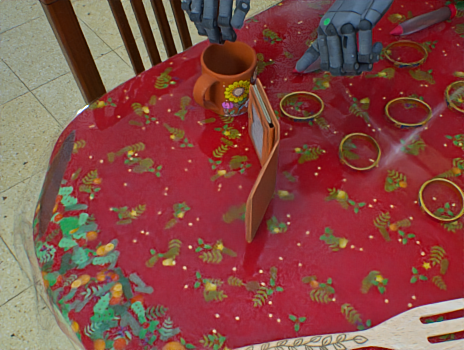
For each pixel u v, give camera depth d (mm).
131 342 598
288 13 936
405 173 736
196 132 781
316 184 726
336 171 739
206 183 728
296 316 618
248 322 614
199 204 708
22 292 1450
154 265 657
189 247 671
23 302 1434
